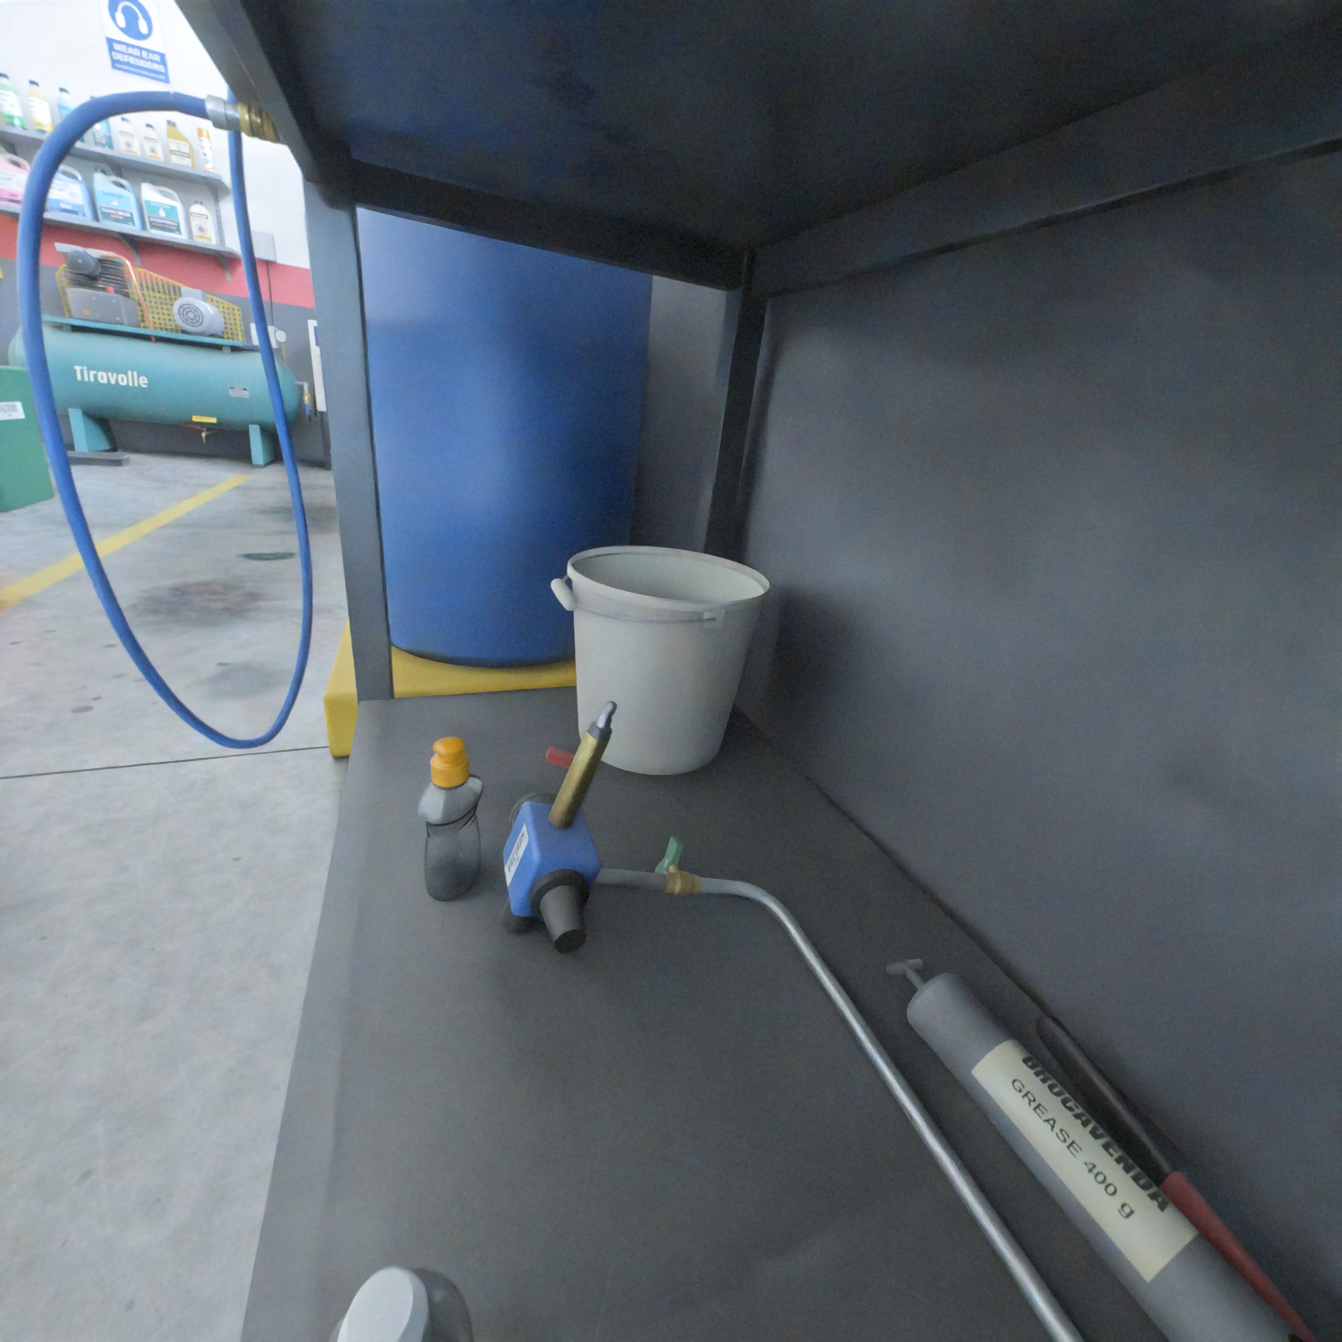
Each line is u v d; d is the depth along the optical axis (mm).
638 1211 342
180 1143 479
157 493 2740
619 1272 317
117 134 3332
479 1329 292
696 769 785
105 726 998
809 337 807
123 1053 536
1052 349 499
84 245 3457
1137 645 449
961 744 604
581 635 730
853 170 534
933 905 600
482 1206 336
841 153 505
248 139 3534
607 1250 325
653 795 720
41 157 489
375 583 798
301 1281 300
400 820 628
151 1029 558
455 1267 312
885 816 711
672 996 472
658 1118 389
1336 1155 360
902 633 672
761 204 641
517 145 568
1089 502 477
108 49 3194
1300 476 362
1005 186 466
